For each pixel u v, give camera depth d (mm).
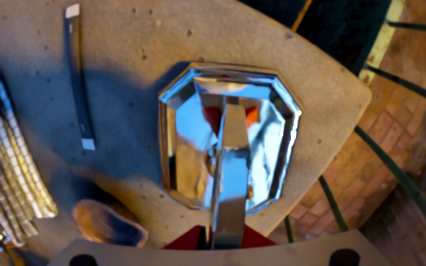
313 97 137
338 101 136
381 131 1011
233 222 55
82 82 141
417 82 857
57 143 170
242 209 56
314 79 132
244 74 128
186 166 148
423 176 1106
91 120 157
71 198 198
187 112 133
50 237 249
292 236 341
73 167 179
